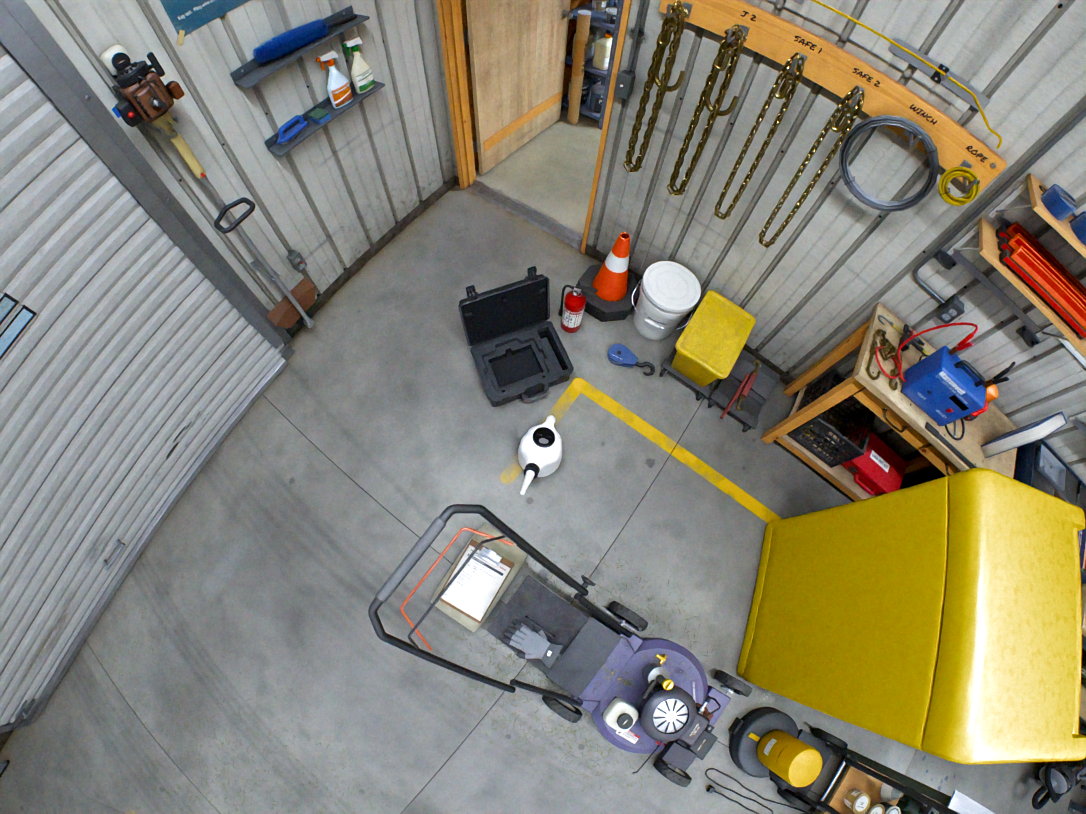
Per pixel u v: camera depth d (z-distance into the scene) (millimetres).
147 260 1289
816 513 1682
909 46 780
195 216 1421
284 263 2026
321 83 1509
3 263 807
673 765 1389
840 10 831
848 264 1534
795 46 985
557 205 2792
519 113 2688
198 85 1085
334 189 2000
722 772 1668
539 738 1742
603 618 1589
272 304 2117
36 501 1234
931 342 1479
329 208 2056
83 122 792
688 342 2049
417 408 2278
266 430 2210
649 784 1657
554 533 2082
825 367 1990
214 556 1960
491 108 2431
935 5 655
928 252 1234
